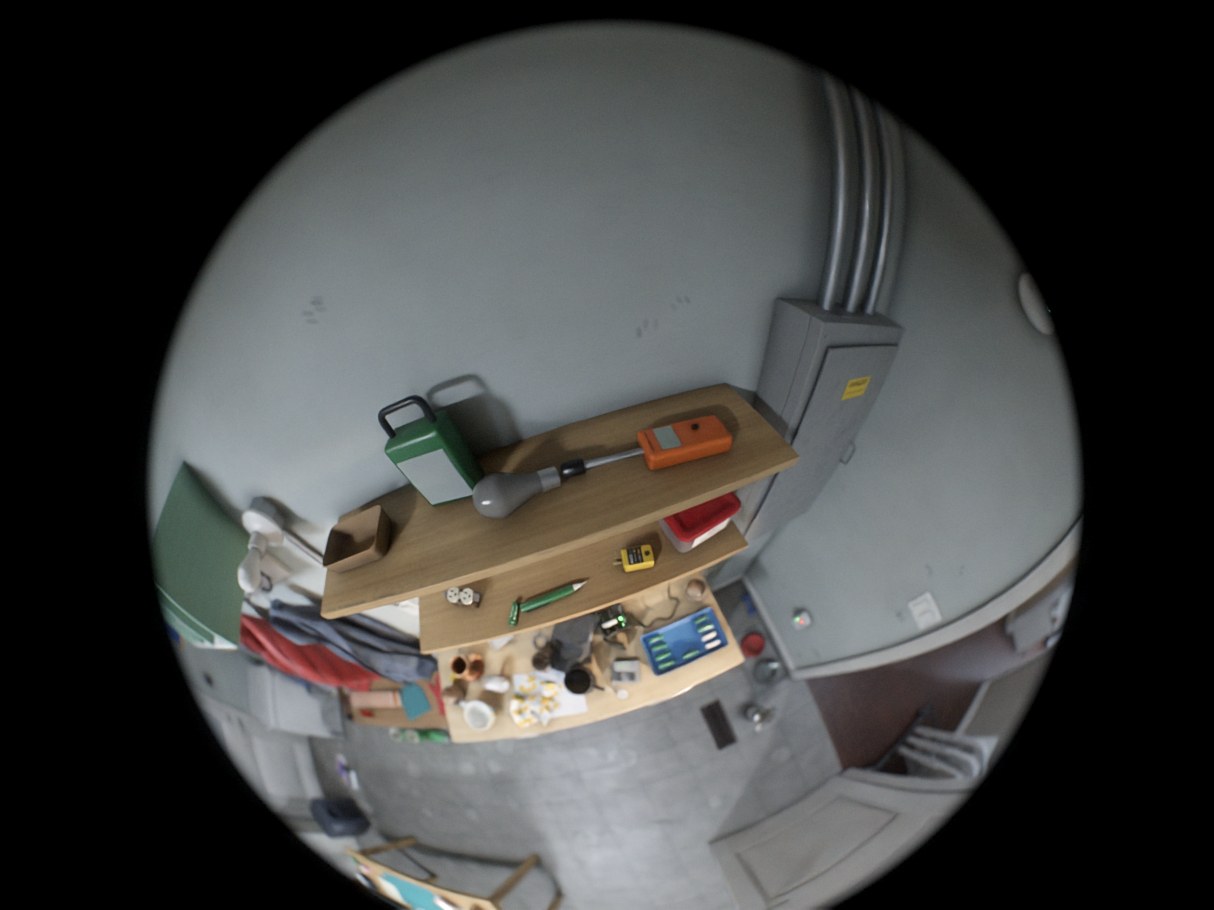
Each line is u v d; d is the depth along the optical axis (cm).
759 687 136.1
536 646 88.9
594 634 91.0
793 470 57.4
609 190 19.7
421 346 26.3
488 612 53.7
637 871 60.9
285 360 16.7
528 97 7.4
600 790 106.8
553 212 20.4
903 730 78.3
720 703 134.6
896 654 58.1
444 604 55.0
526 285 26.1
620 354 37.2
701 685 143.8
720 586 176.6
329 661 59.0
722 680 143.6
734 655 80.6
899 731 79.7
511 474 32.1
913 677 101.5
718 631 86.5
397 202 12.5
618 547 60.6
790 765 97.5
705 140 14.7
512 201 18.0
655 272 29.1
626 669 80.7
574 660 81.9
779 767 98.9
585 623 90.0
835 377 37.3
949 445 36.7
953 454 35.9
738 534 59.1
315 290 14.0
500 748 124.4
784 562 129.8
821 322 29.4
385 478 37.2
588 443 40.3
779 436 37.7
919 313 32.1
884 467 61.5
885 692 105.4
